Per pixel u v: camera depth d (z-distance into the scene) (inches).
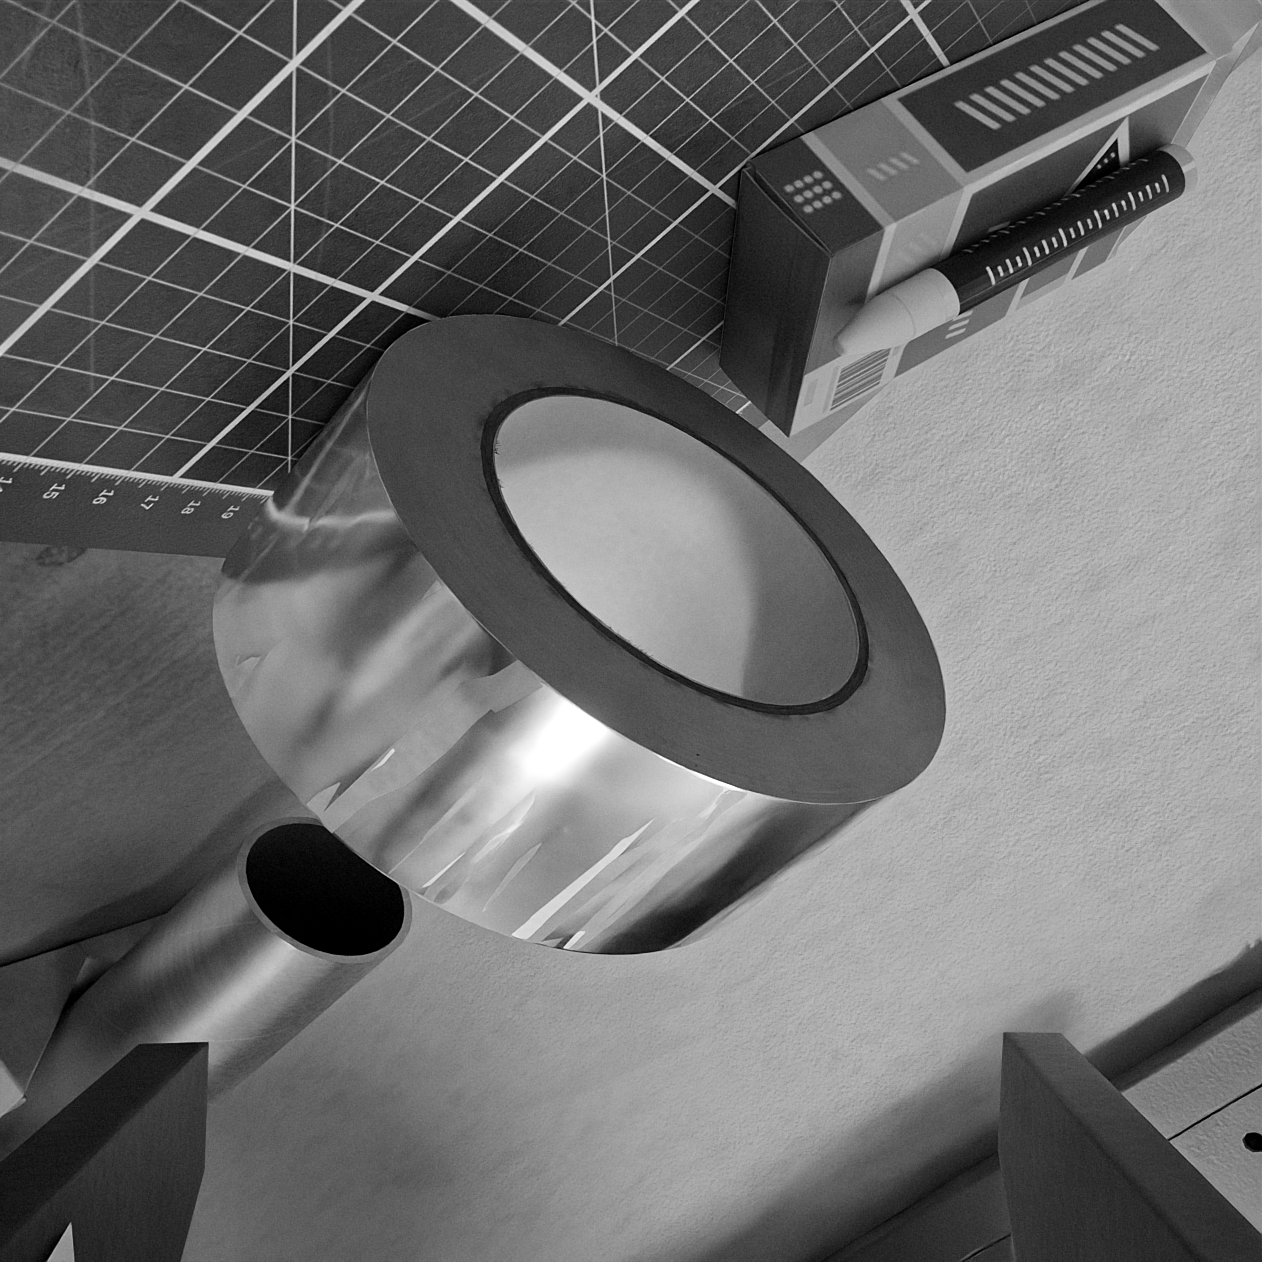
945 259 12.23
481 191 9.47
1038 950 18.40
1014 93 11.79
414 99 8.36
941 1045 19.04
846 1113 19.66
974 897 18.63
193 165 7.76
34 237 7.52
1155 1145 3.62
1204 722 17.31
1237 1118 16.81
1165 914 17.75
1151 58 12.17
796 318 12.02
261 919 14.84
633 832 9.03
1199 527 17.07
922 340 13.74
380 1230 22.93
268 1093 23.46
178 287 8.50
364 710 8.82
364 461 8.78
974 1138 19.02
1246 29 12.49
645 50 9.26
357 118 8.21
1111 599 17.54
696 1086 20.48
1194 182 13.10
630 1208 21.14
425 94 8.38
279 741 9.18
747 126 10.75
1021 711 18.12
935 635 18.41
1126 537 17.39
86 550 10.45
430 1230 22.55
